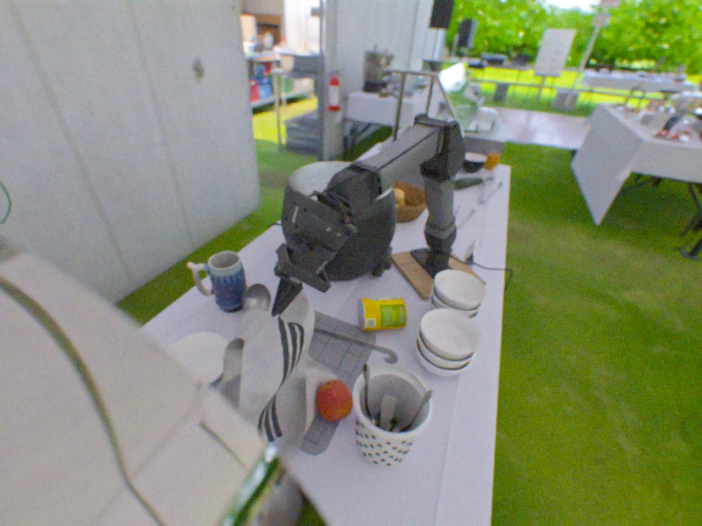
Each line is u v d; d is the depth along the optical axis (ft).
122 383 0.455
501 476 4.000
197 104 6.371
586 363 5.462
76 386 0.429
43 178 4.415
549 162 14.174
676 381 5.261
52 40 4.109
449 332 2.270
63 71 4.301
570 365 5.381
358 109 11.247
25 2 3.804
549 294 6.855
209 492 0.459
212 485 0.465
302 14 23.846
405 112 10.680
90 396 0.430
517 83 27.647
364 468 1.737
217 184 7.473
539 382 5.116
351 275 2.837
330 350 2.344
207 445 0.480
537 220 9.633
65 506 0.367
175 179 6.388
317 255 1.822
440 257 2.971
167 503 0.423
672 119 8.693
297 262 1.845
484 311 2.766
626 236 9.084
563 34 23.688
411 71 3.815
